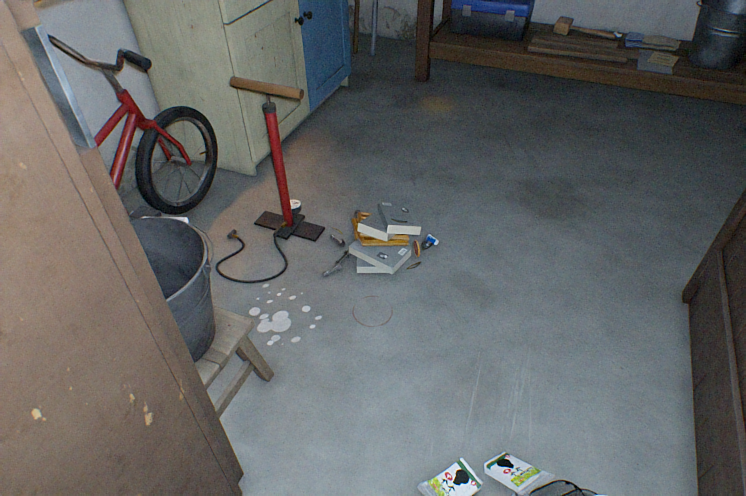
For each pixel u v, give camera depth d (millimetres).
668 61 2373
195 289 993
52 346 566
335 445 1243
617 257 1723
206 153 1964
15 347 523
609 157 2181
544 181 2055
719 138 2286
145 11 1770
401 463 1209
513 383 1366
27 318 528
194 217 1908
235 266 1711
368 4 3149
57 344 572
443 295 1604
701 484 1137
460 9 2594
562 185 2033
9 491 563
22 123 470
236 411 1314
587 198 1968
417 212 1915
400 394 1345
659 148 2230
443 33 2682
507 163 2155
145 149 1641
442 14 2928
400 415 1301
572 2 2706
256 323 1528
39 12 1525
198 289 1006
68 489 646
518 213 1904
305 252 1758
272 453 1230
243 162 2072
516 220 1874
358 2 2901
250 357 1282
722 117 2428
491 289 1620
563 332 1491
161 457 820
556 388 1354
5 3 431
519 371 1394
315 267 1703
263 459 1220
